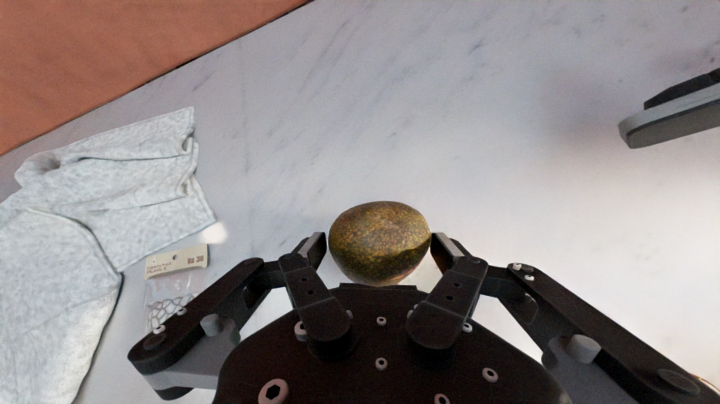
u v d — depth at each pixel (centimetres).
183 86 32.7
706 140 15.9
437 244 12.7
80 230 27.8
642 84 17.8
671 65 17.7
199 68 32.9
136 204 26.0
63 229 27.7
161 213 26.5
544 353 6.2
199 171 27.4
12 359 25.7
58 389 21.5
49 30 26.4
